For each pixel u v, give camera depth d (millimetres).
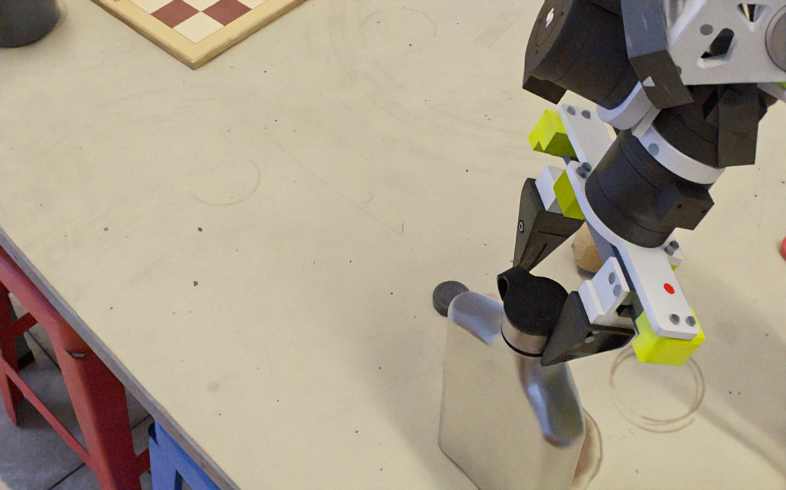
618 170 539
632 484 755
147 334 846
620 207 543
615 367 824
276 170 969
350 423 792
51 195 949
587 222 579
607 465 766
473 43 1093
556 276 886
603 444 778
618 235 550
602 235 553
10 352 1589
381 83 1049
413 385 815
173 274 887
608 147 607
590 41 482
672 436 781
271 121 1013
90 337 847
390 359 831
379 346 839
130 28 1114
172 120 1015
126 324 852
